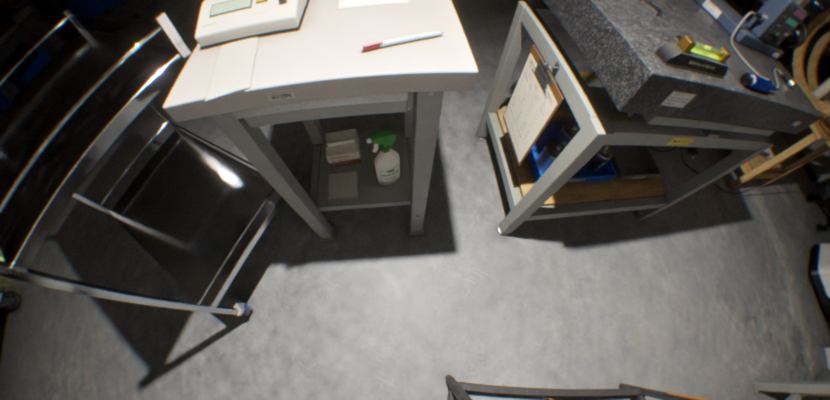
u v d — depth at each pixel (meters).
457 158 1.330
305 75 0.363
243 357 0.937
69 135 0.319
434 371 0.941
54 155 0.301
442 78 0.379
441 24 0.421
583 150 0.565
